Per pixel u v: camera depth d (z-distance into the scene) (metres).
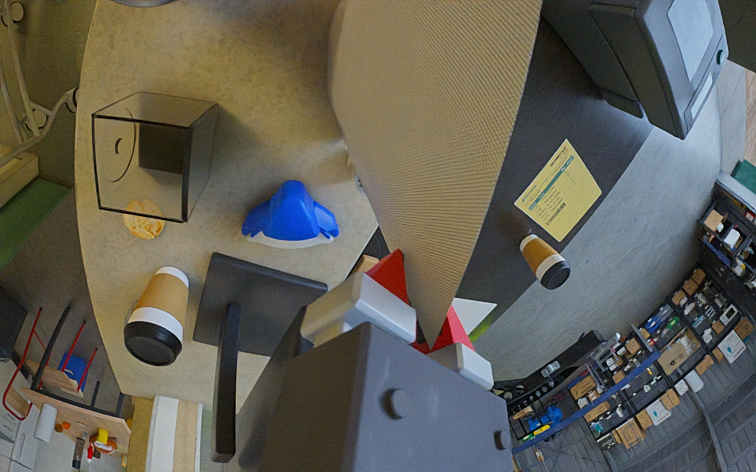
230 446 0.212
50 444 1.746
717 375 3.500
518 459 7.548
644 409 4.537
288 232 0.260
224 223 0.286
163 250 0.285
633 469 4.337
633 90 0.262
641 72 0.212
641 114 0.303
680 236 2.976
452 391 0.067
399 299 0.080
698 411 3.622
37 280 1.177
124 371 0.411
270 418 0.175
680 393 3.855
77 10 0.530
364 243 0.347
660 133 1.607
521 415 5.093
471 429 0.064
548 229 0.535
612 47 0.218
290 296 0.356
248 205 0.280
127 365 0.401
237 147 0.241
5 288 1.095
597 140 0.419
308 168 0.272
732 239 2.300
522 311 2.678
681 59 0.167
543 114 0.369
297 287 0.349
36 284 1.190
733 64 1.184
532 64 0.316
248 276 0.320
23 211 0.703
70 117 0.786
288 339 0.224
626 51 0.202
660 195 2.138
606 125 0.401
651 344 4.903
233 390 0.258
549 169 0.437
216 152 0.238
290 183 0.259
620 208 2.065
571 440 6.422
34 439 1.474
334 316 0.072
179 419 0.475
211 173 0.249
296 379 0.067
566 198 0.492
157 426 0.435
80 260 1.221
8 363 1.311
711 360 3.432
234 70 0.198
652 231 2.538
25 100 0.488
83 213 0.225
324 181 0.285
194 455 0.435
